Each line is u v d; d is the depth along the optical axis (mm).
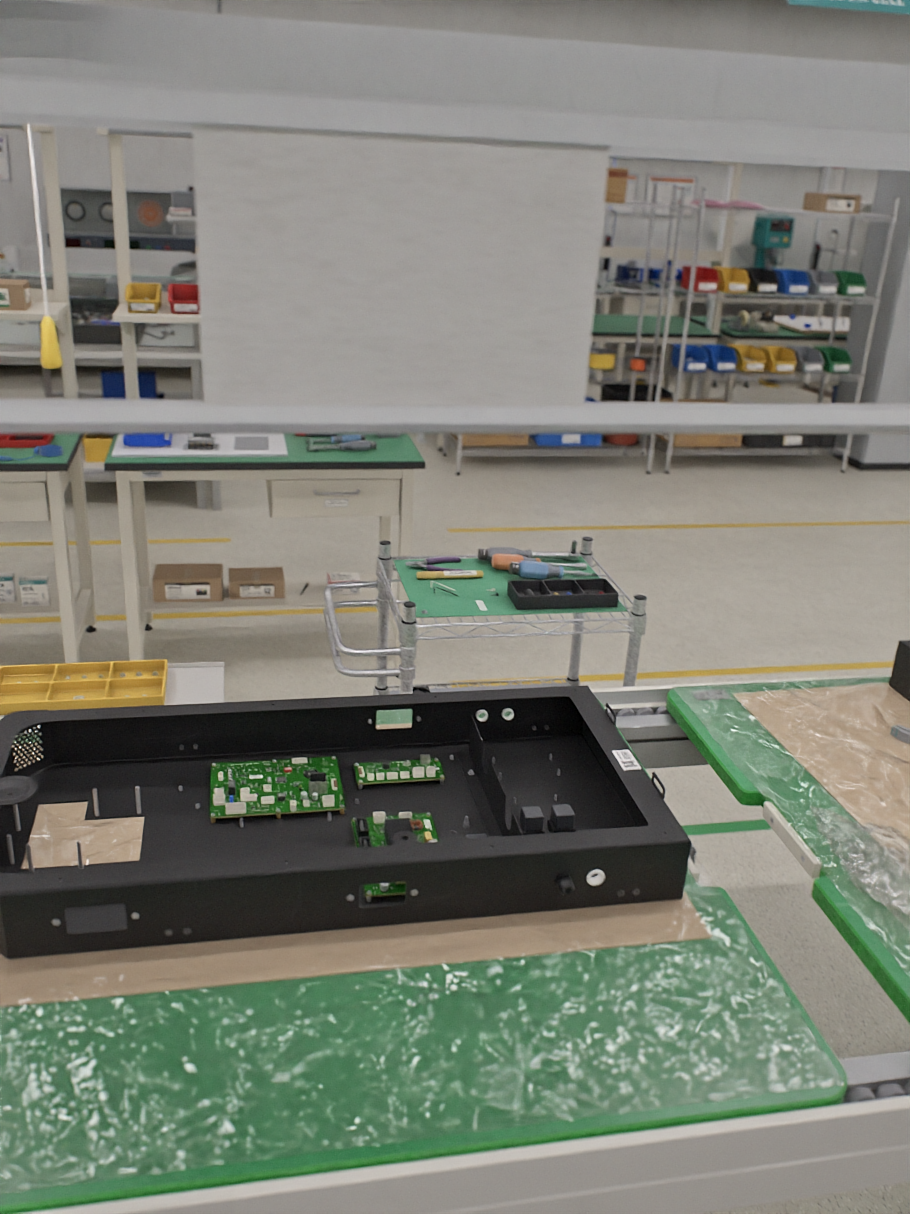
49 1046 1189
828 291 6236
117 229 3519
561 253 1007
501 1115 1133
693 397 8548
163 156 8228
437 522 5397
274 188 937
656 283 8864
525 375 1046
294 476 3440
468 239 986
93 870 1312
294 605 3874
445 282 997
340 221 958
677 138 978
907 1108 1179
